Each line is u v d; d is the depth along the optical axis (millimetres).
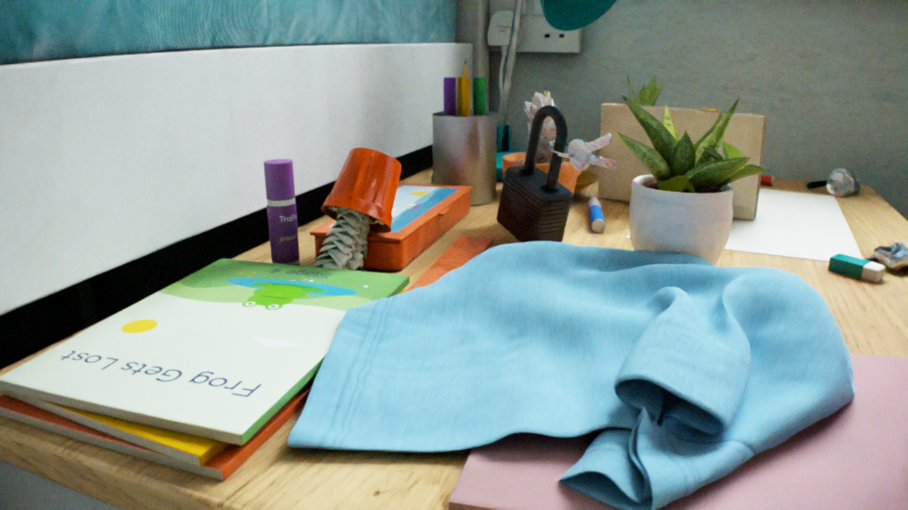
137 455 289
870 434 291
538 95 626
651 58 993
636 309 427
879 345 392
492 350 389
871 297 470
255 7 549
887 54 874
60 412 307
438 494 270
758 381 327
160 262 1445
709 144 496
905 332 409
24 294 352
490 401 328
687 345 312
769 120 960
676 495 247
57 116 361
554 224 561
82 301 1483
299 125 599
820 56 908
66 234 377
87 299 1496
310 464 289
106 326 384
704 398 279
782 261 553
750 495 255
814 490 255
